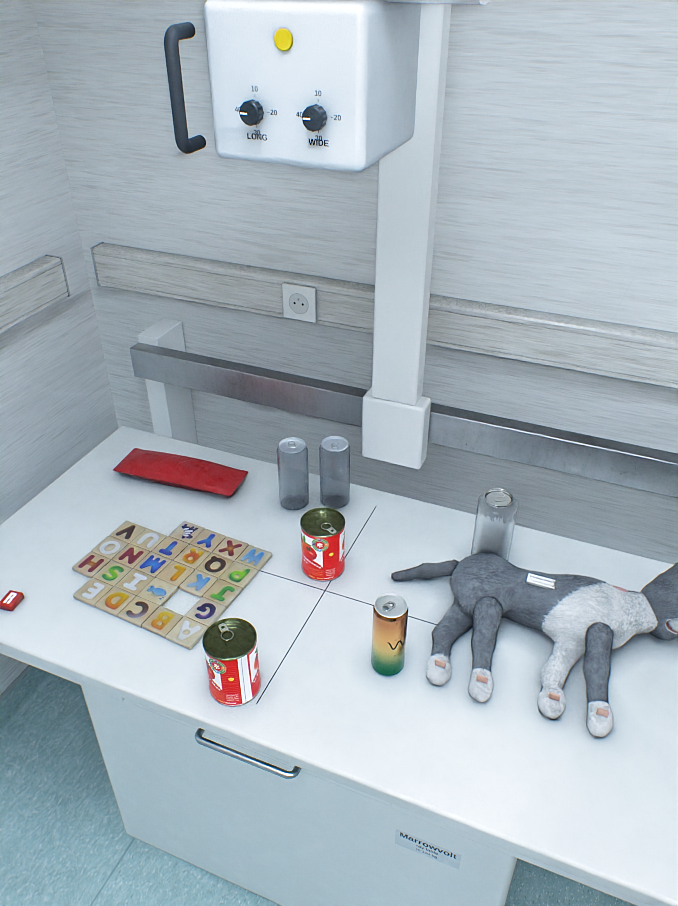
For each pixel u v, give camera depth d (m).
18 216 1.746
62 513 1.622
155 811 1.700
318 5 0.787
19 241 1.766
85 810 1.903
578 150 1.376
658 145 1.321
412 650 1.307
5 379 1.822
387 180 1.323
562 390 1.643
